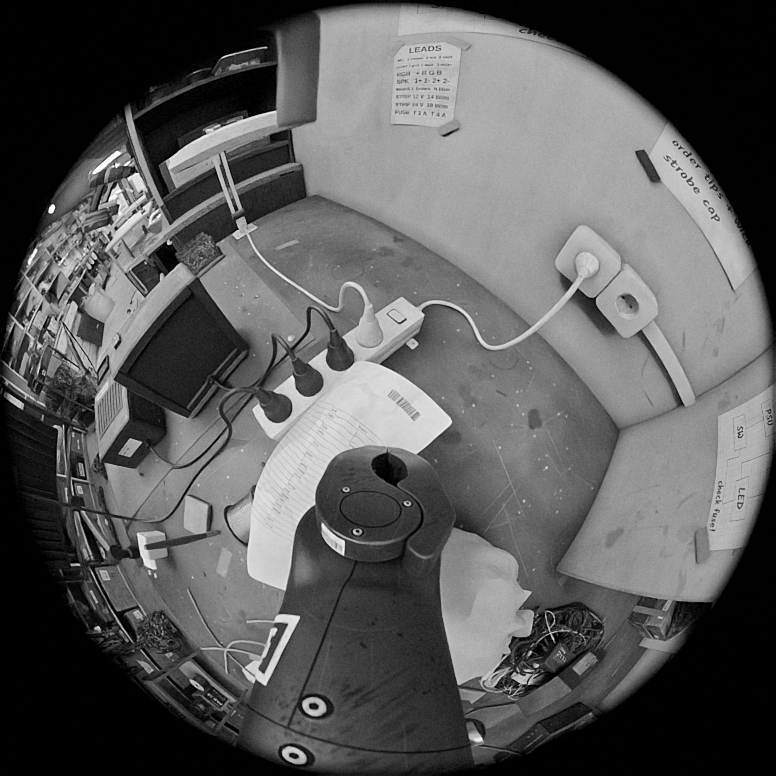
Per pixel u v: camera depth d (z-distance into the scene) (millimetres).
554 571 242
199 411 295
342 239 472
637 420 292
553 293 328
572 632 148
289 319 374
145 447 243
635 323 196
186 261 363
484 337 389
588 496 291
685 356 148
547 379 369
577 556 223
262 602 207
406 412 213
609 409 351
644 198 86
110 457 174
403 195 404
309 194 612
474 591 122
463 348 376
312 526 84
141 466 249
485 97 120
